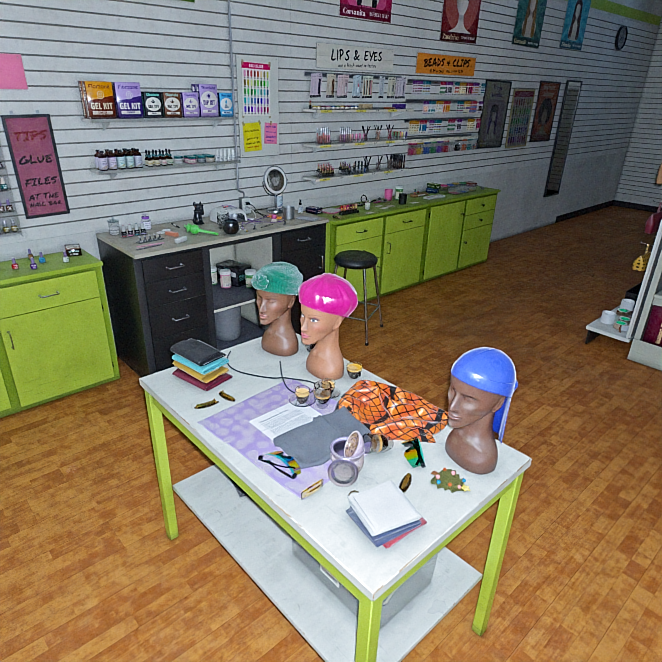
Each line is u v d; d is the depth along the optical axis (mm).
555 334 4248
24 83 2811
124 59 3121
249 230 3502
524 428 3052
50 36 2824
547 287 5266
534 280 5451
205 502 2053
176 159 3476
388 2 4304
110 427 2956
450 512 1350
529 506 2479
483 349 1408
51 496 2457
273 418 1708
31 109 2877
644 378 3627
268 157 4028
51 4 2780
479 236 5713
